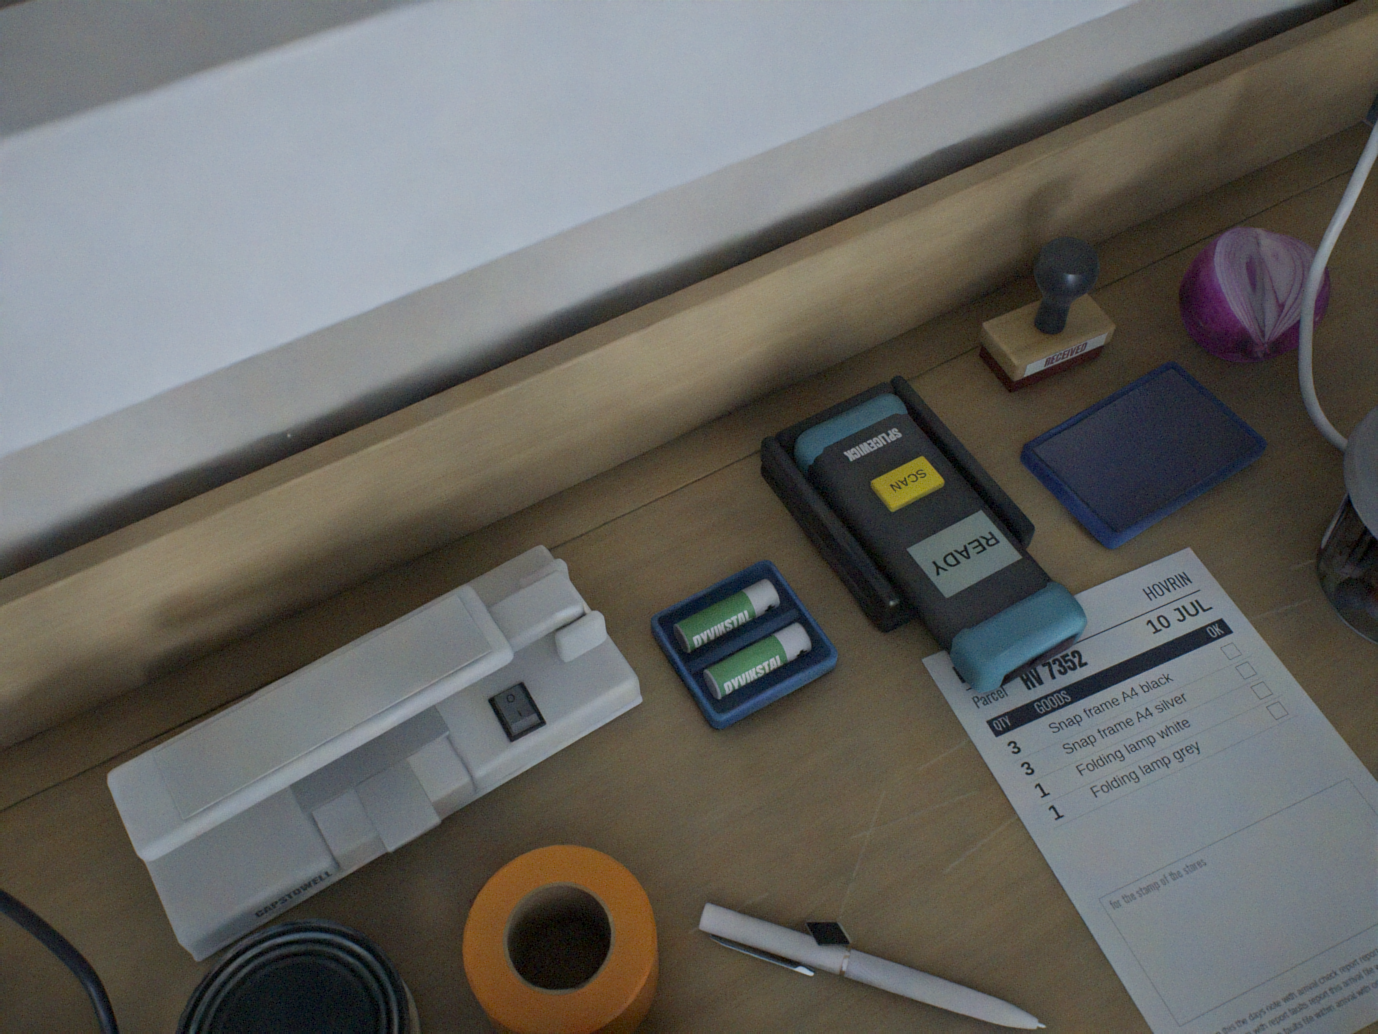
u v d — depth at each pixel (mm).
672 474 657
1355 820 548
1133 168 706
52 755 573
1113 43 675
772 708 582
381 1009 481
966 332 709
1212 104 700
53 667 552
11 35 318
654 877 539
